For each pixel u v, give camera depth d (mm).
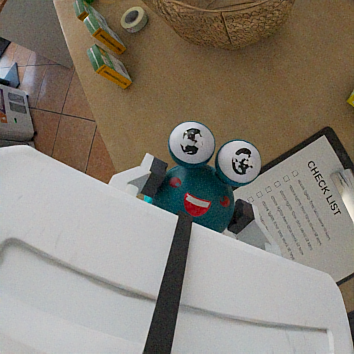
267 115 320
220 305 71
